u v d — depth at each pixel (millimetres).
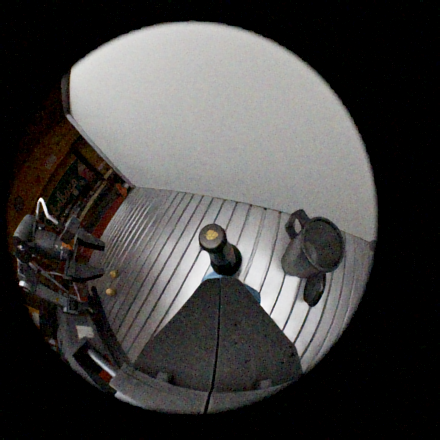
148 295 340
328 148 82
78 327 498
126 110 230
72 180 2201
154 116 228
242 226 323
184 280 317
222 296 60
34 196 835
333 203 135
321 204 165
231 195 367
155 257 405
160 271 367
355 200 77
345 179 82
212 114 172
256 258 259
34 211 1182
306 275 118
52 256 117
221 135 205
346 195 95
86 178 2567
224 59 69
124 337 264
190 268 328
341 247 72
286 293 178
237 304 51
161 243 428
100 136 421
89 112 264
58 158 1121
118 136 368
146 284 357
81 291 1608
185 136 253
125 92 170
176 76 120
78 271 148
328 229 104
